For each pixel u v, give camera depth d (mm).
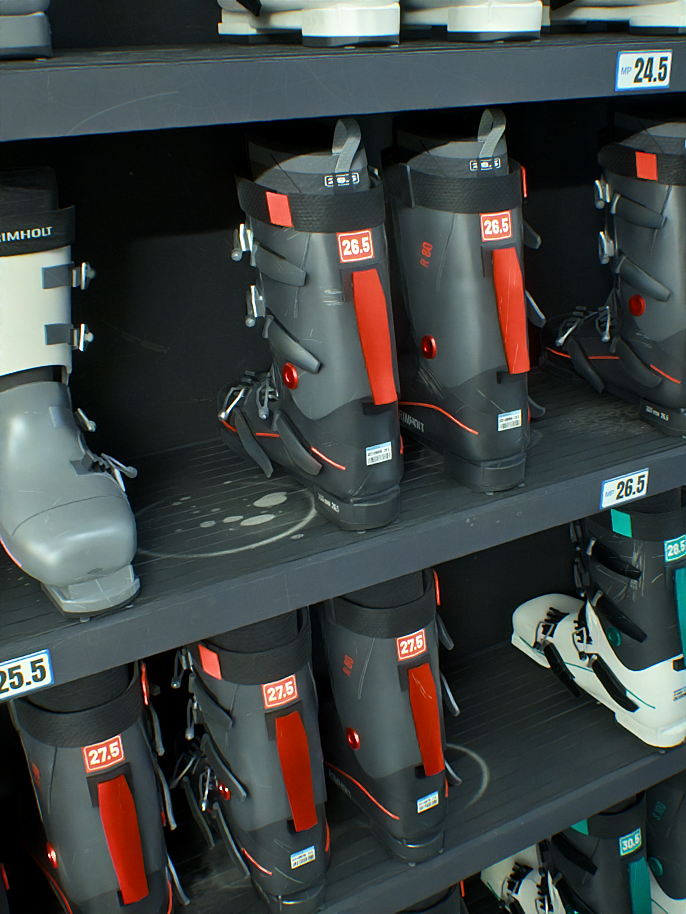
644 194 1141
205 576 926
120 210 1087
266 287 976
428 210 1004
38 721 955
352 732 1172
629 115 1146
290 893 1114
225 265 1170
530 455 1162
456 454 1093
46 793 986
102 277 1102
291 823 1079
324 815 1129
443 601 1534
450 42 929
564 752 1380
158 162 1090
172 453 1186
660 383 1188
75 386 1128
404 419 1138
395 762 1152
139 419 1181
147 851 1011
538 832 1287
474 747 1391
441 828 1213
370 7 826
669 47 960
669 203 1128
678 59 971
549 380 1393
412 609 1120
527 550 1589
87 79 707
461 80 858
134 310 1133
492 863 1260
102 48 970
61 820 984
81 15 1001
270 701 1052
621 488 1137
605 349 1260
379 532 1001
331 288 928
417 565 1023
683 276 1143
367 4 823
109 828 969
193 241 1140
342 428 963
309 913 1128
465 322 1017
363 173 942
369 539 993
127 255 1107
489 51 863
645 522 1278
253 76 767
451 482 1103
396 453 997
